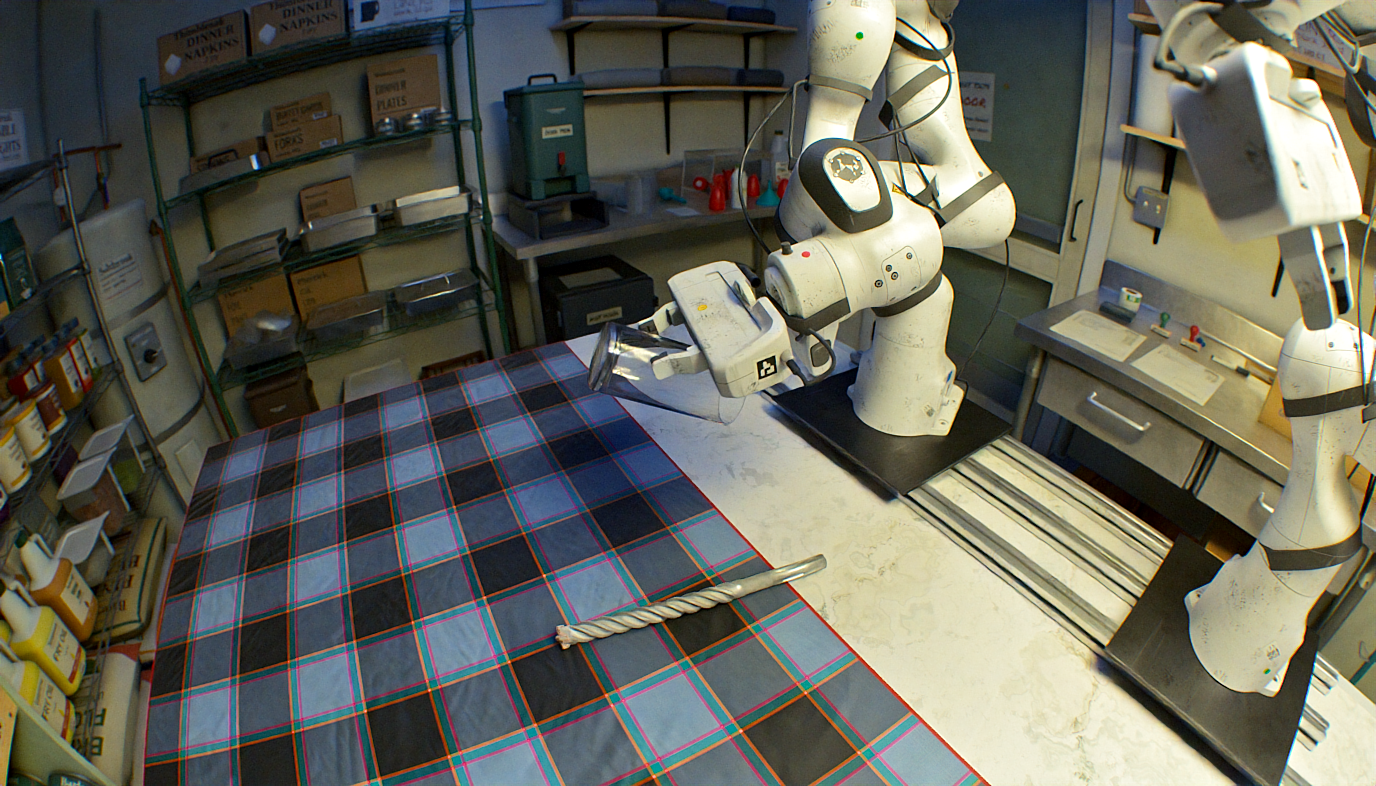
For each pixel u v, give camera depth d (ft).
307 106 5.246
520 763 1.434
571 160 6.435
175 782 1.068
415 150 6.795
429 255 7.594
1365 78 0.608
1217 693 1.223
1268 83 0.378
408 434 2.963
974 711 1.526
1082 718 1.414
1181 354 3.721
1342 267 0.474
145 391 4.509
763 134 9.609
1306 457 1.011
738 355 1.507
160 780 1.047
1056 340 3.910
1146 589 1.699
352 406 3.237
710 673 1.739
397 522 2.345
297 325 5.838
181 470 5.101
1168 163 3.998
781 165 8.648
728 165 9.433
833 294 1.675
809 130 2.082
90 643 2.933
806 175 1.691
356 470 2.669
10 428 1.948
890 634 1.838
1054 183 5.646
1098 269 5.176
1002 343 7.077
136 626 3.280
